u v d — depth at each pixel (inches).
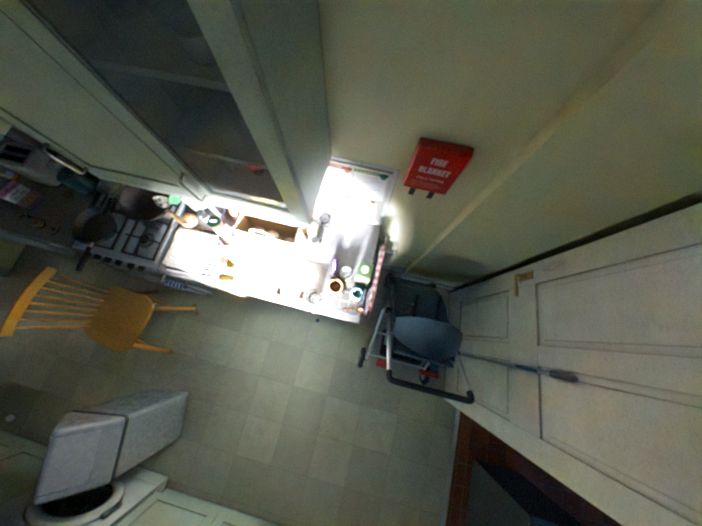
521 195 32.90
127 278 89.99
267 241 48.28
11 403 78.82
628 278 31.02
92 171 36.33
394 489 73.08
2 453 65.32
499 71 21.68
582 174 27.12
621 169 25.23
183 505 65.59
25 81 20.41
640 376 27.91
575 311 37.86
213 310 86.99
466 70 22.29
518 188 31.79
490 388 56.21
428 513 71.49
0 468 61.11
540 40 18.89
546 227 38.32
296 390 80.24
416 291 70.74
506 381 51.18
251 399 79.51
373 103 27.93
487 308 62.79
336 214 57.41
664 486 24.31
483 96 24.11
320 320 86.14
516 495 58.86
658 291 27.62
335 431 77.14
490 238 46.12
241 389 80.28
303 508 71.80
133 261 55.50
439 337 48.32
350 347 83.79
